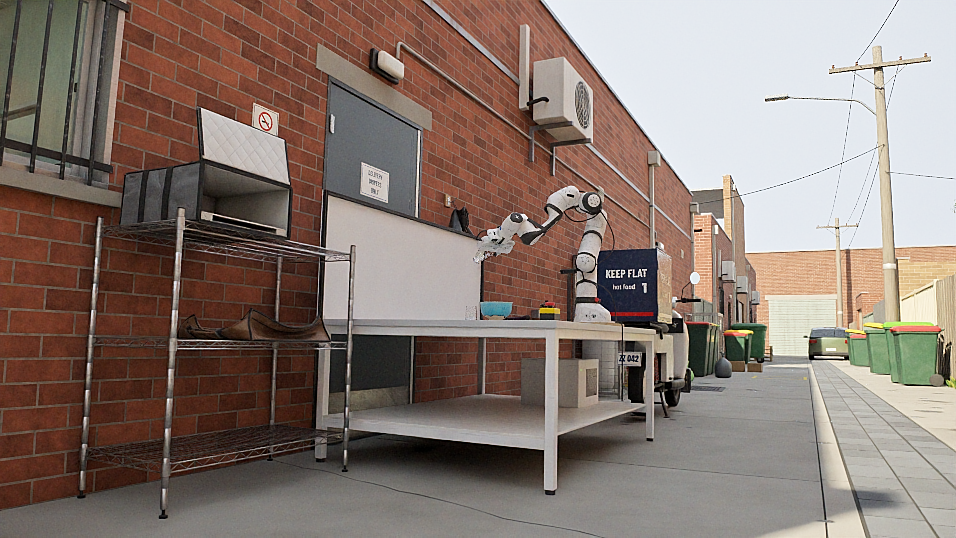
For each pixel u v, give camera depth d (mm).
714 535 2120
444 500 2540
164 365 2770
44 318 2320
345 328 3240
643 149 11274
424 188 4734
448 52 5110
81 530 1986
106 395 2527
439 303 4370
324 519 2227
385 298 3839
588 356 7545
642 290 4733
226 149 2463
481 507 2446
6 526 1981
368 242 3712
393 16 4427
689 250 15443
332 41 3840
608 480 2965
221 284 3062
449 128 5092
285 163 2759
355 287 3598
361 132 4081
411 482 2846
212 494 2518
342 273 3505
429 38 4853
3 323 2192
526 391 4041
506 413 3533
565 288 7417
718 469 3252
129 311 2630
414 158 4631
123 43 2627
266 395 3297
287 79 3493
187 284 2890
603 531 2158
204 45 3000
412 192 4595
